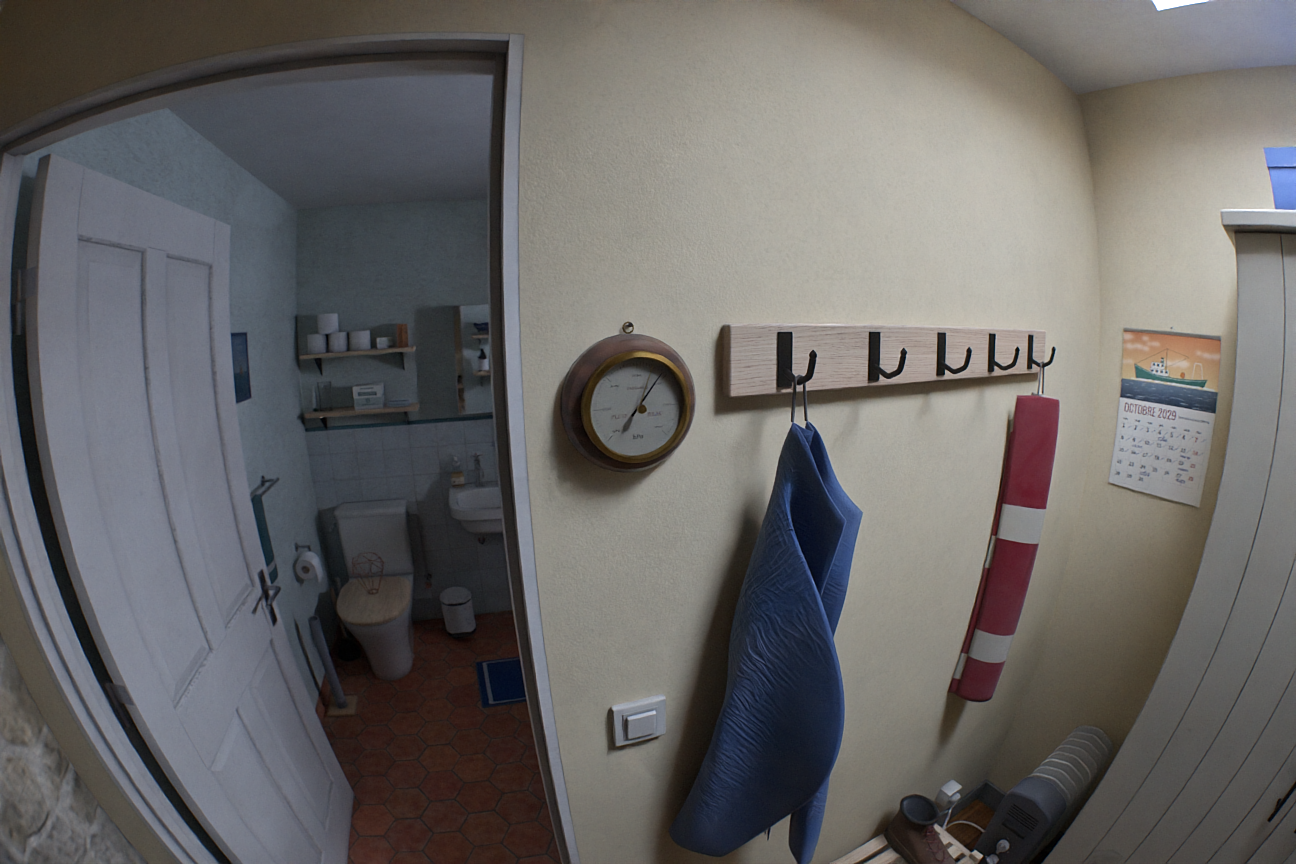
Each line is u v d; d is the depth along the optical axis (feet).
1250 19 0.900
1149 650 2.711
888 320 2.392
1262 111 1.383
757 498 2.241
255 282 5.710
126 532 1.980
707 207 1.981
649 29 1.790
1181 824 1.080
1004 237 2.712
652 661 2.174
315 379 7.936
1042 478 2.733
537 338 1.822
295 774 3.340
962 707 3.398
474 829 4.420
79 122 1.044
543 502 1.906
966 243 2.567
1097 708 3.091
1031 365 2.850
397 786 4.895
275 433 6.408
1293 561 0.991
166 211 2.479
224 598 3.107
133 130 2.376
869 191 2.262
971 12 2.453
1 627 0.915
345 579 8.456
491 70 1.780
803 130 2.093
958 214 2.520
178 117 3.059
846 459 2.401
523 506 1.884
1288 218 0.956
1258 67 1.239
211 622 2.787
